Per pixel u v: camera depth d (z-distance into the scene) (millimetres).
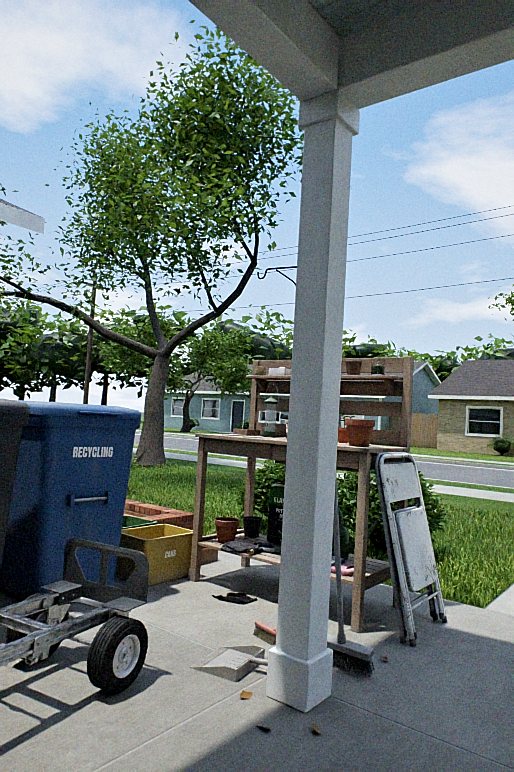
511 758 1699
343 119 2061
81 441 2832
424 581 2746
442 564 3911
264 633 2522
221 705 1923
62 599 2167
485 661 2419
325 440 2015
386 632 2700
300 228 2103
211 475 8982
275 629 2480
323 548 2013
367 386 3307
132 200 8630
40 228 5344
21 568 2803
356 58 1999
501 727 1878
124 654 1984
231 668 2113
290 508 2028
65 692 1945
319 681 1968
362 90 2033
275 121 8346
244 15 1686
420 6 1859
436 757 1685
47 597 2114
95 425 2874
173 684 2054
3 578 2931
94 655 1902
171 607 2877
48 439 2702
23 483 2808
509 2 1677
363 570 2699
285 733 1772
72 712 1819
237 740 1718
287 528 2029
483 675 2278
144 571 2126
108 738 1686
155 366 10984
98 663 1885
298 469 2021
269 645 2464
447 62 1846
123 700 1916
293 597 1989
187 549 3419
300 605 1968
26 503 2783
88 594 2244
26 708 1825
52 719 1770
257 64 8384
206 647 2403
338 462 2815
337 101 2027
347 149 2122
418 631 2737
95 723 1763
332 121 2053
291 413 2059
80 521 2850
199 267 9140
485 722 1906
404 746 1736
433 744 1755
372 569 2957
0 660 1635
